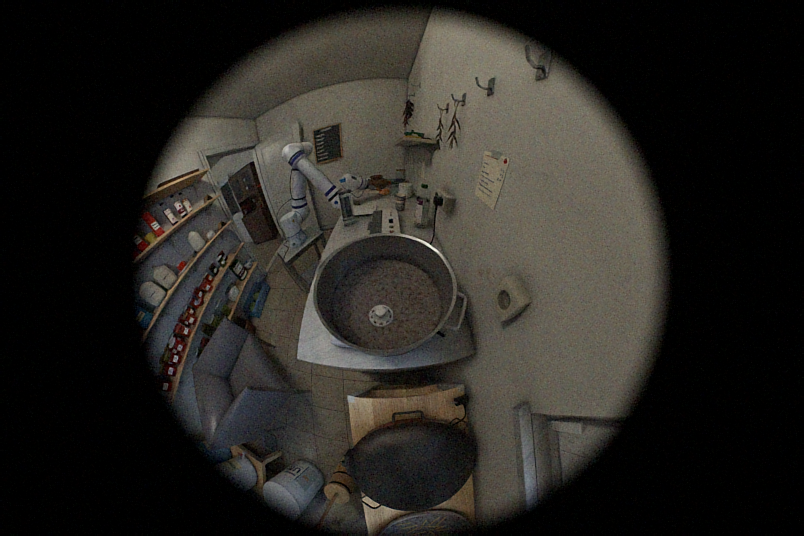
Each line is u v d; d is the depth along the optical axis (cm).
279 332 108.6
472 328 41.5
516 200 19.5
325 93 52.2
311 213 188.4
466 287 46.7
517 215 20.4
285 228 83.9
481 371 31.9
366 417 29.5
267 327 108.3
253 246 216.2
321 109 71.2
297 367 89.3
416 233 76.2
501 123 12.7
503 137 14.7
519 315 21.6
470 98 14.8
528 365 15.7
